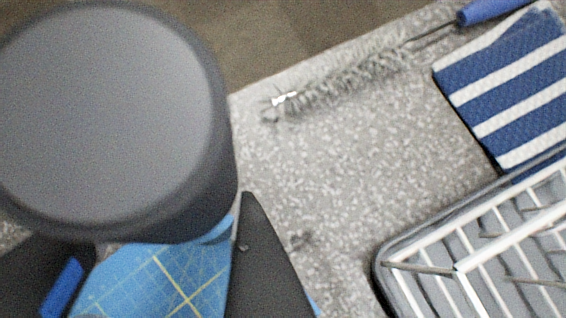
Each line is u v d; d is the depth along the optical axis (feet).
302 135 1.107
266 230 0.486
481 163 1.140
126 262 0.991
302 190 1.077
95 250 0.477
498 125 1.145
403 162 1.119
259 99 1.117
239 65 4.314
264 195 1.065
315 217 1.066
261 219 0.505
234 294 0.395
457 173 1.127
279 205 1.063
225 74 4.279
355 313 1.026
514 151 1.115
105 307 0.966
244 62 4.326
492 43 1.201
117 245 1.006
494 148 1.122
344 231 1.065
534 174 1.112
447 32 1.214
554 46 1.210
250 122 1.101
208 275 1.002
